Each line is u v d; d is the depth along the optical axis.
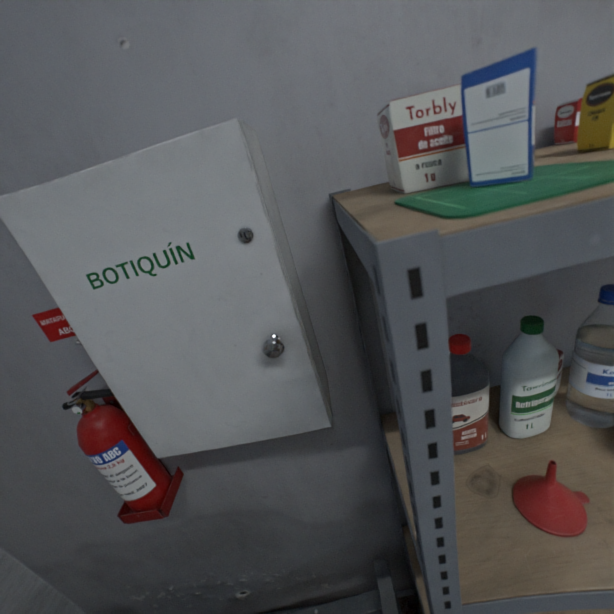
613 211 0.176
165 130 0.487
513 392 0.524
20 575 0.968
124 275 0.433
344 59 0.455
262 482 0.843
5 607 0.930
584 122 0.327
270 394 0.527
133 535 0.943
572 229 0.180
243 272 0.439
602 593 0.370
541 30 0.448
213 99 0.472
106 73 0.450
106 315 0.458
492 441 0.578
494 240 0.182
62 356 0.657
